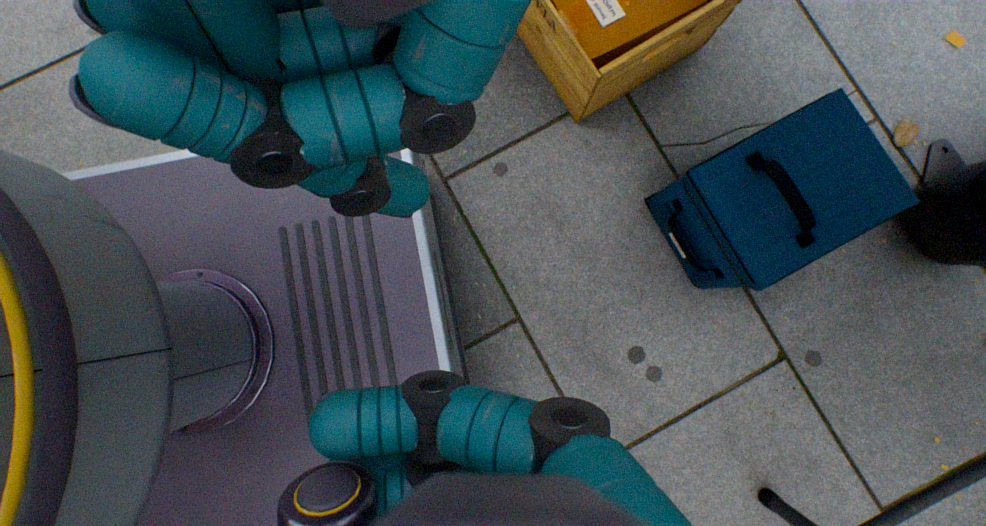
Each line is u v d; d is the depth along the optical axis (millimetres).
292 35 154
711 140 877
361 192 223
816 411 818
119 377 251
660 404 824
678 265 851
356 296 574
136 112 114
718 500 805
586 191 869
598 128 882
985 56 882
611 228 861
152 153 895
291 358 567
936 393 817
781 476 807
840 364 826
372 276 575
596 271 853
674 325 839
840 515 798
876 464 806
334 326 569
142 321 276
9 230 222
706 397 824
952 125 869
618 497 119
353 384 563
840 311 836
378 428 164
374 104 143
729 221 648
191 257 584
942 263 811
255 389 558
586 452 136
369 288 575
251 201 590
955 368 822
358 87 142
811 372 825
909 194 647
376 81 144
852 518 798
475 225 866
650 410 824
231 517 549
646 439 819
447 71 136
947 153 857
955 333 828
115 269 272
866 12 896
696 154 873
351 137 145
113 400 246
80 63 110
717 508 804
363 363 565
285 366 567
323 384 562
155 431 277
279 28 154
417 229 582
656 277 849
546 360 837
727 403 822
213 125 125
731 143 874
